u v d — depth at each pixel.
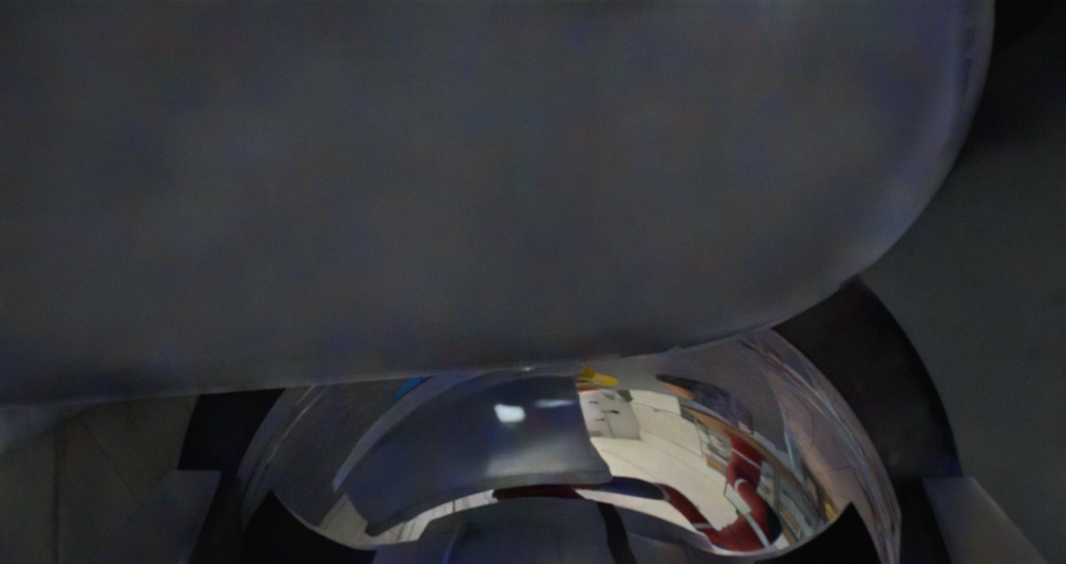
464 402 0.287
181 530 0.279
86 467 0.976
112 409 1.035
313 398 0.301
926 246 1.018
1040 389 0.927
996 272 0.987
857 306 0.316
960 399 0.942
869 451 0.303
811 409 0.299
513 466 0.283
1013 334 0.956
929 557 0.277
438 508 0.284
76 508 0.946
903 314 0.993
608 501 0.283
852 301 0.316
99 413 1.019
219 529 0.284
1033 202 1.009
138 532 0.278
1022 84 1.070
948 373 0.956
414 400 0.289
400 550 0.285
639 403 0.286
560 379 0.287
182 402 1.125
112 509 0.981
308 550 0.289
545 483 0.283
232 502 0.293
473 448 0.284
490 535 0.283
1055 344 0.942
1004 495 0.895
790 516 0.287
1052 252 0.981
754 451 0.288
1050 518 0.877
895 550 0.304
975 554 0.272
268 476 0.299
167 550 0.272
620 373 0.288
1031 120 1.049
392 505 0.285
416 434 0.287
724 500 0.284
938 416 0.319
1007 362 0.946
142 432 1.056
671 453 0.284
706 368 0.291
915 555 0.287
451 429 0.286
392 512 0.285
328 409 0.296
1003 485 0.899
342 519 0.287
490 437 0.284
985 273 0.990
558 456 0.283
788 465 0.289
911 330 0.984
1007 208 1.013
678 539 0.283
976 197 1.027
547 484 0.283
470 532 0.283
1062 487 0.886
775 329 0.304
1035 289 0.970
